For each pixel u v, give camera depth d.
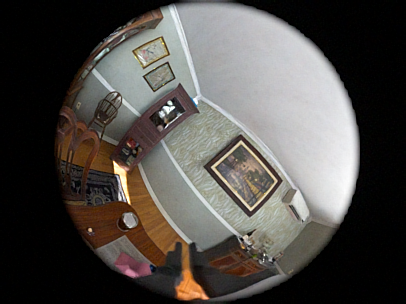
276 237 0.691
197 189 1.266
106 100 0.464
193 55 0.789
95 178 0.406
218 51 0.532
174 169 1.418
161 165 1.478
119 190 0.726
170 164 1.457
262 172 1.175
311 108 0.278
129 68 0.454
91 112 0.358
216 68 0.819
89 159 0.144
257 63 0.410
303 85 0.224
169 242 0.721
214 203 1.162
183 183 1.324
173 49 0.604
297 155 0.703
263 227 0.866
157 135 1.162
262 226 0.879
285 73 0.287
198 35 0.371
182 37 0.442
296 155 0.720
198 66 0.987
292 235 0.556
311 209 0.543
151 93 1.074
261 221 0.921
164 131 1.191
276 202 0.975
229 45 0.386
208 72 0.989
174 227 1.069
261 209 0.999
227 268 0.383
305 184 0.686
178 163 1.441
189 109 1.218
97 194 0.333
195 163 1.399
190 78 1.313
